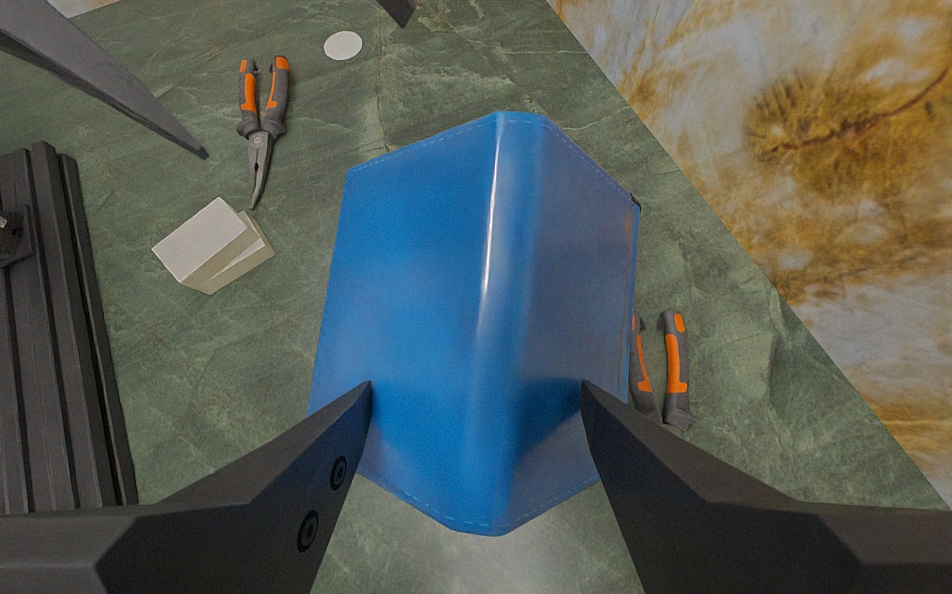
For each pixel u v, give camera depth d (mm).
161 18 601
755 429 388
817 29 293
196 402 417
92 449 367
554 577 355
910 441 367
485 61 550
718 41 367
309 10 595
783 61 324
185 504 65
